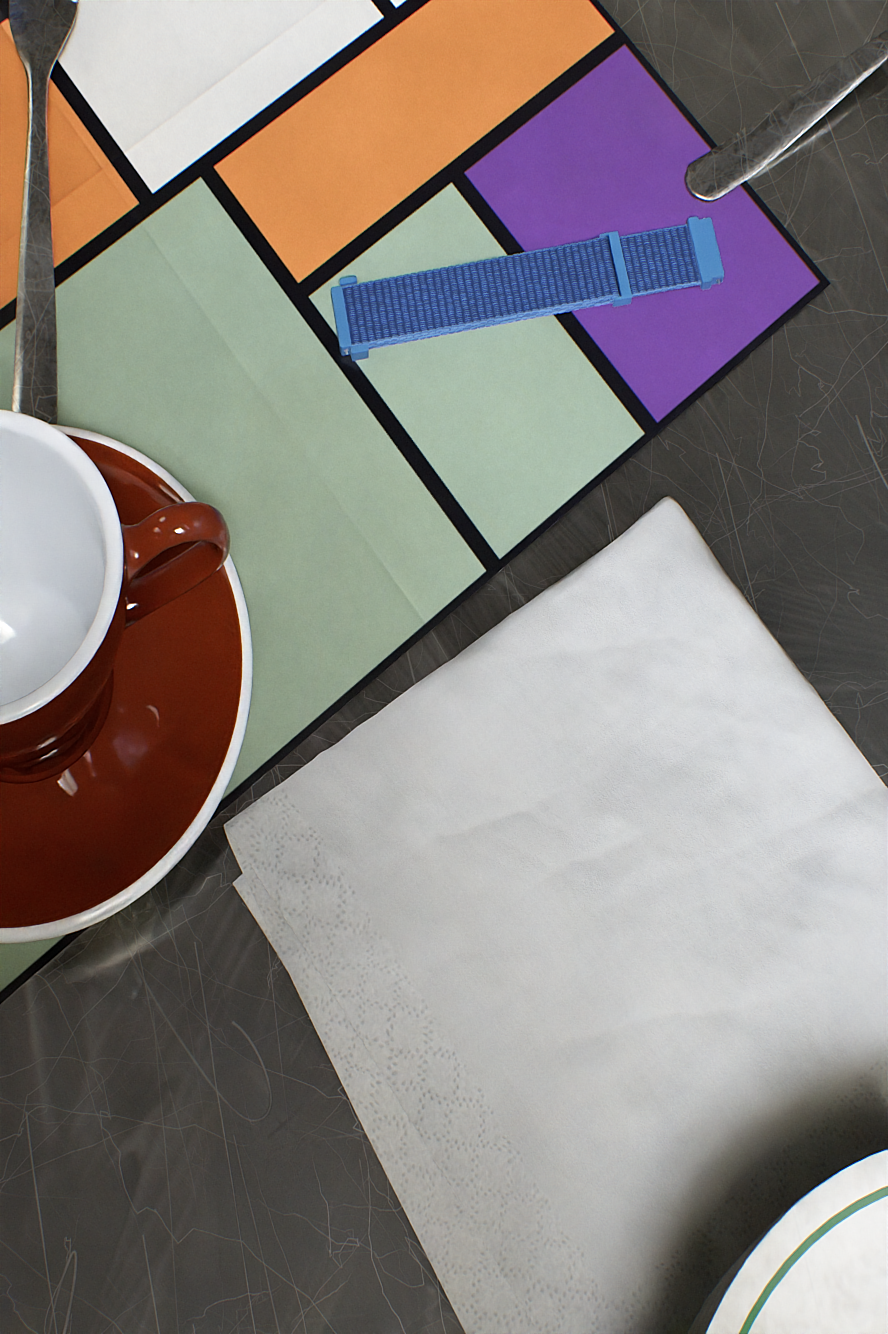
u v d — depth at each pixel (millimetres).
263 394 620
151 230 638
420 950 560
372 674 590
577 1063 551
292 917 562
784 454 618
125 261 634
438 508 608
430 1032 553
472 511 608
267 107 654
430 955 559
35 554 560
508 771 577
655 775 578
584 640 587
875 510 612
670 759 580
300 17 665
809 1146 545
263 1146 546
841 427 621
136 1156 545
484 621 598
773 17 670
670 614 589
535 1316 529
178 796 560
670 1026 555
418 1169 542
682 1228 537
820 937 564
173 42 661
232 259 635
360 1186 543
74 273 632
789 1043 554
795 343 630
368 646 593
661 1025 555
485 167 648
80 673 501
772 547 607
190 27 663
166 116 652
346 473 611
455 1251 535
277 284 632
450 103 656
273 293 631
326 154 648
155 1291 533
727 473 615
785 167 651
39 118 636
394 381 622
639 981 559
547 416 619
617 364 625
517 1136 544
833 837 572
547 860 569
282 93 656
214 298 630
